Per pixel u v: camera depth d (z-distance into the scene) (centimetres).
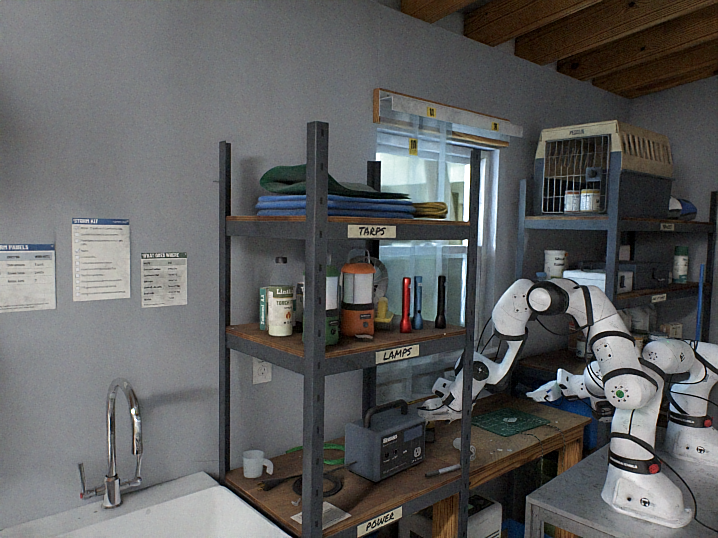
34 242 134.0
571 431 221.6
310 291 127.4
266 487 153.9
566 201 246.4
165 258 155.1
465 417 167.0
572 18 256.3
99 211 143.1
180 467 162.6
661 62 303.7
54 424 139.6
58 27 134.2
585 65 294.1
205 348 165.2
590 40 250.3
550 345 295.5
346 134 194.7
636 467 150.3
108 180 144.0
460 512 168.8
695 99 310.7
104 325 145.9
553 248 290.8
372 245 199.3
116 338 148.1
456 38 229.3
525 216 271.6
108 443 142.5
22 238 132.2
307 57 181.8
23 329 133.7
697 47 290.3
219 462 164.7
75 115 137.9
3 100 127.9
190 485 157.1
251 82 169.1
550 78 277.7
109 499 142.6
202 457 167.0
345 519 140.5
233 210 168.1
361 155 199.9
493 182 256.8
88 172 140.8
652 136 251.8
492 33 241.4
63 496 142.2
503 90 252.9
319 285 127.4
